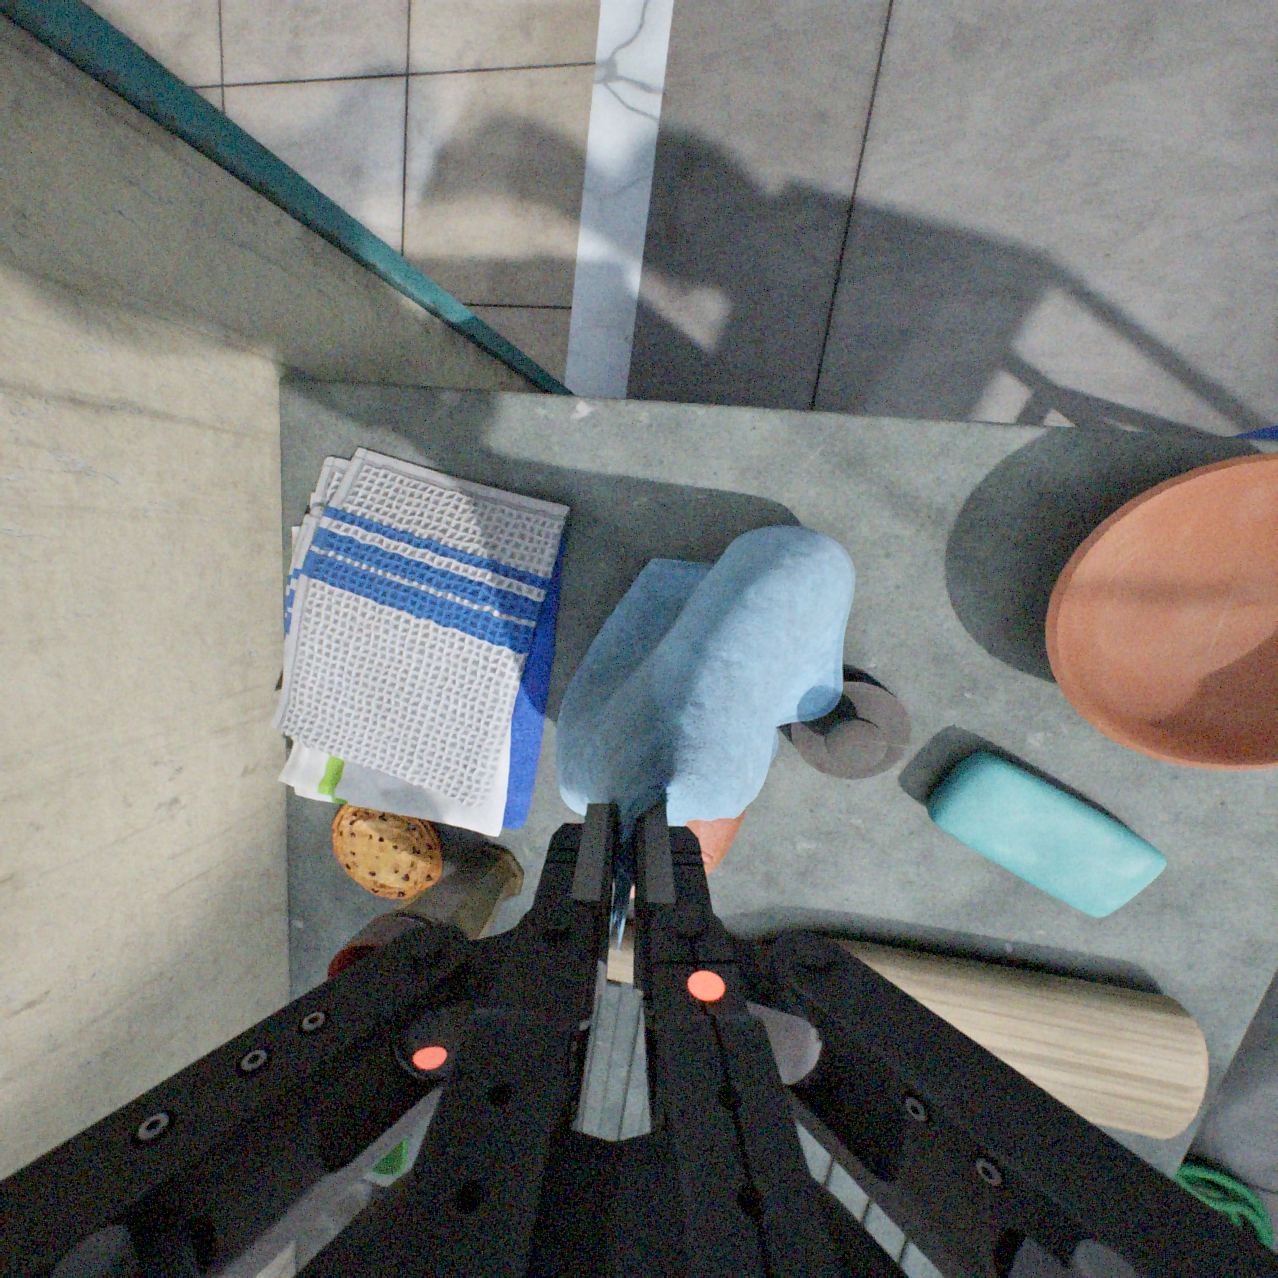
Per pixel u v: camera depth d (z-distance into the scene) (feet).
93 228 0.802
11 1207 0.165
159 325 0.905
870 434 0.893
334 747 1.139
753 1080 0.195
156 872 1.073
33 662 0.831
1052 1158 0.188
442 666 1.047
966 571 0.903
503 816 1.135
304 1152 0.212
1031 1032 0.934
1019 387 2.874
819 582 0.788
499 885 1.150
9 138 0.705
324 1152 0.232
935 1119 0.206
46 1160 0.177
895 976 0.985
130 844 1.016
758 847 1.084
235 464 1.074
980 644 0.920
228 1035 1.316
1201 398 2.716
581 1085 0.265
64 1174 0.174
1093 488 0.841
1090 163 2.631
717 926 0.291
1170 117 2.535
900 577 0.927
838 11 2.727
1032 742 0.933
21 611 0.807
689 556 0.999
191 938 1.173
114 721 0.953
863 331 2.980
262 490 1.140
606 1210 0.172
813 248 2.954
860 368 3.019
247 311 1.039
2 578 0.780
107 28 0.750
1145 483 0.825
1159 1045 0.895
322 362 1.221
